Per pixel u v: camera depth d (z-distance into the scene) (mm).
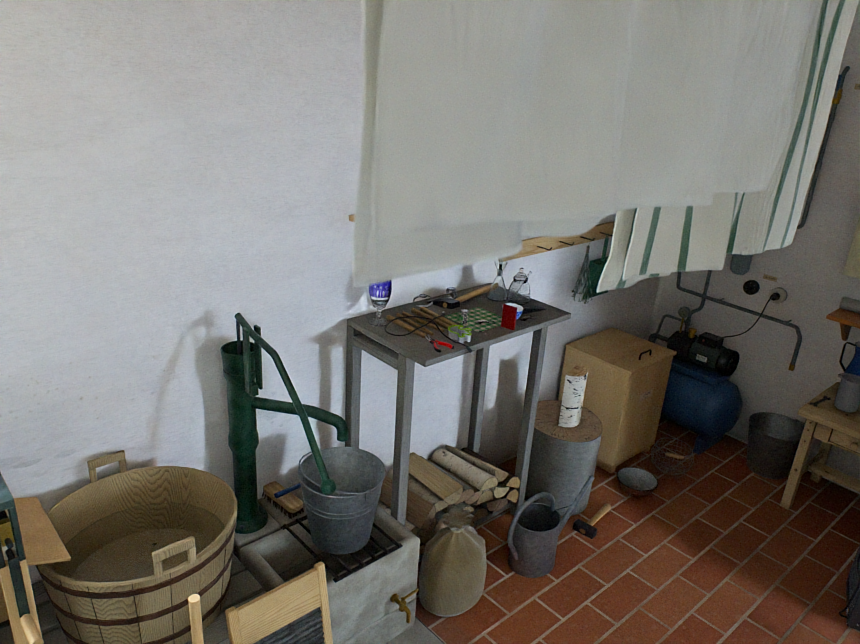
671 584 2931
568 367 3721
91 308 1999
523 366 3560
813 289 3593
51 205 1841
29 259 1848
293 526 2505
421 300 2884
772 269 3729
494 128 289
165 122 1968
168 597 1832
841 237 3443
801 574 3034
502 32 270
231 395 2279
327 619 2192
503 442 3665
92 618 1800
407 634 2605
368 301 2704
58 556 1700
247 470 2397
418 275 2841
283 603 2068
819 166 3410
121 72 1850
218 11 1966
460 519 2646
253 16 2038
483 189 300
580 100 313
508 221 344
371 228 295
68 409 2050
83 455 2127
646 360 3557
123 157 1923
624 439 3631
